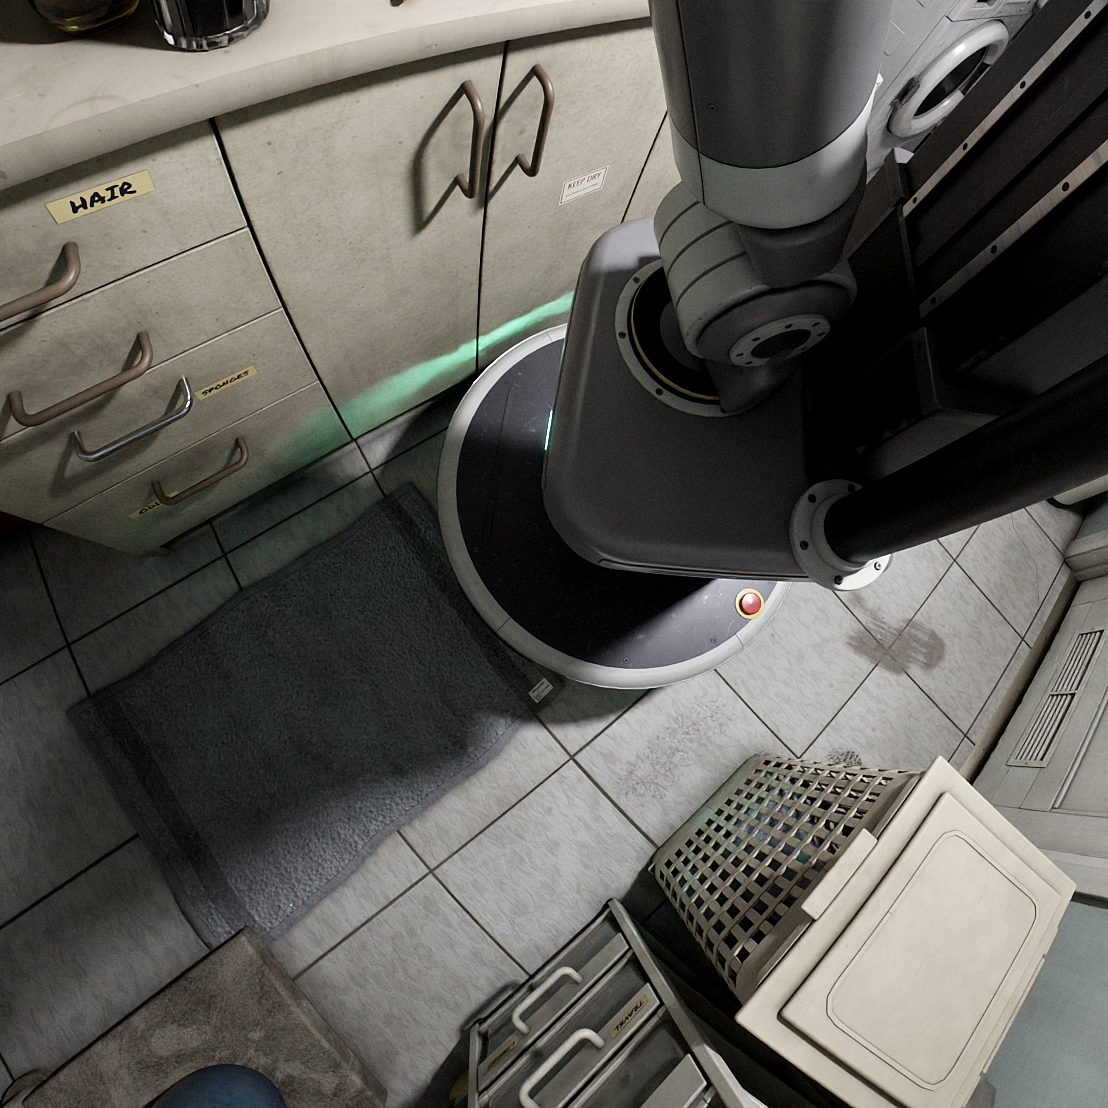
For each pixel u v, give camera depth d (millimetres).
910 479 353
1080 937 501
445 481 735
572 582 747
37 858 310
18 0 201
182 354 410
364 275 560
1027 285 322
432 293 690
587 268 479
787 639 1083
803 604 1141
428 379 860
